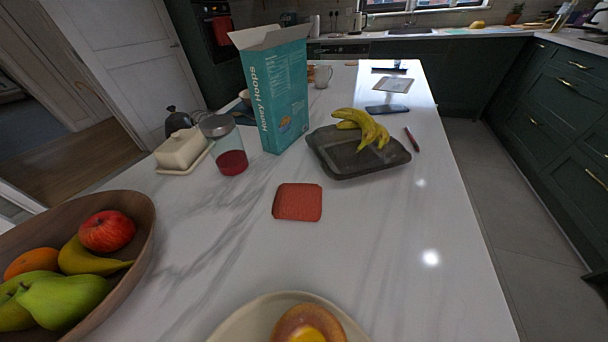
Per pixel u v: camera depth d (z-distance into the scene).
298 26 0.413
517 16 1.916
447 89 2.186
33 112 3.862
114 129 2.939
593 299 0.957
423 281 0.287
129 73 1.937
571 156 1.199
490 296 0.267
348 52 2.280
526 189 1.496
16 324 0.247
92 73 1.714
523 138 1.604
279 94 0.468
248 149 0.596
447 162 0.482
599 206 1.020
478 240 0.327
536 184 1.466
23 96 4.766
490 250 1.172
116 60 1.820
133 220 0.394
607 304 0.938
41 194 1.900
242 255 0.339
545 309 0.942
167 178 0.519
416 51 2.060
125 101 1.966
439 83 2.170
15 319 0.244
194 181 0.501
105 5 1.667
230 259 0.335
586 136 1.140
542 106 1.478
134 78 1.983
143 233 0.379
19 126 3.338
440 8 2.276
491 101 2.133
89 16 1.608
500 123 1.912
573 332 0.873
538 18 1.899
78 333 0.227
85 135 2.856
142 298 0.299
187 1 1.964
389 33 2.375
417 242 0.333
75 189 1.919
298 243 0.348
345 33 2.518
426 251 0.320
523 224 1.281
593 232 1.016
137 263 0.270
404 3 2.365
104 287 0.274
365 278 0.296
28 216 1.578
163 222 0.407
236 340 0.244
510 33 1.712
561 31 1.575
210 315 0.275
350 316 0.262
